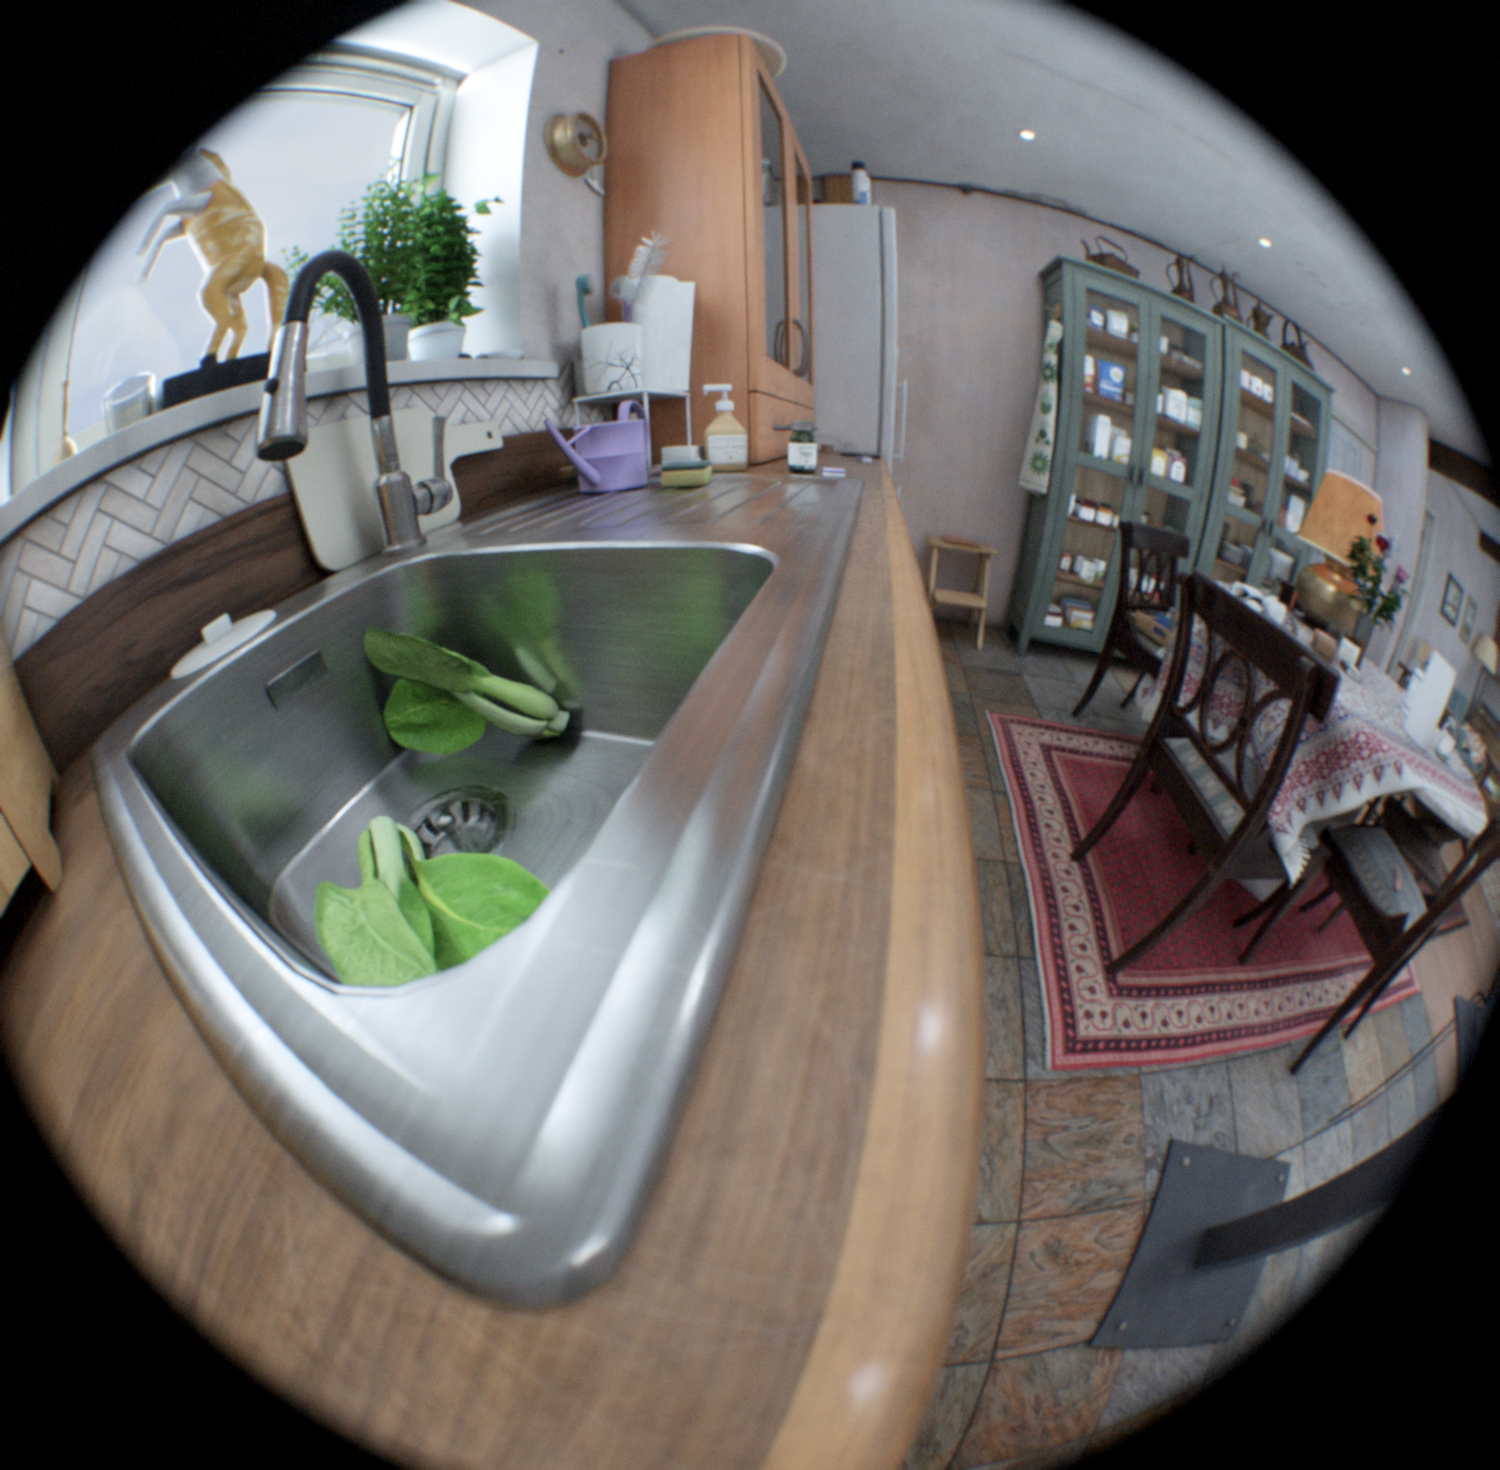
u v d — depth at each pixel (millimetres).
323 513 369
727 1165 53
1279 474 1148
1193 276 940
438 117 245
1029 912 1061
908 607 226
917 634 199
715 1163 54
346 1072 55
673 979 76
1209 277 882
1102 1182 491
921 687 162
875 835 108
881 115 729
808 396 1451
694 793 117
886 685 163
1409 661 1179
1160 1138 516
